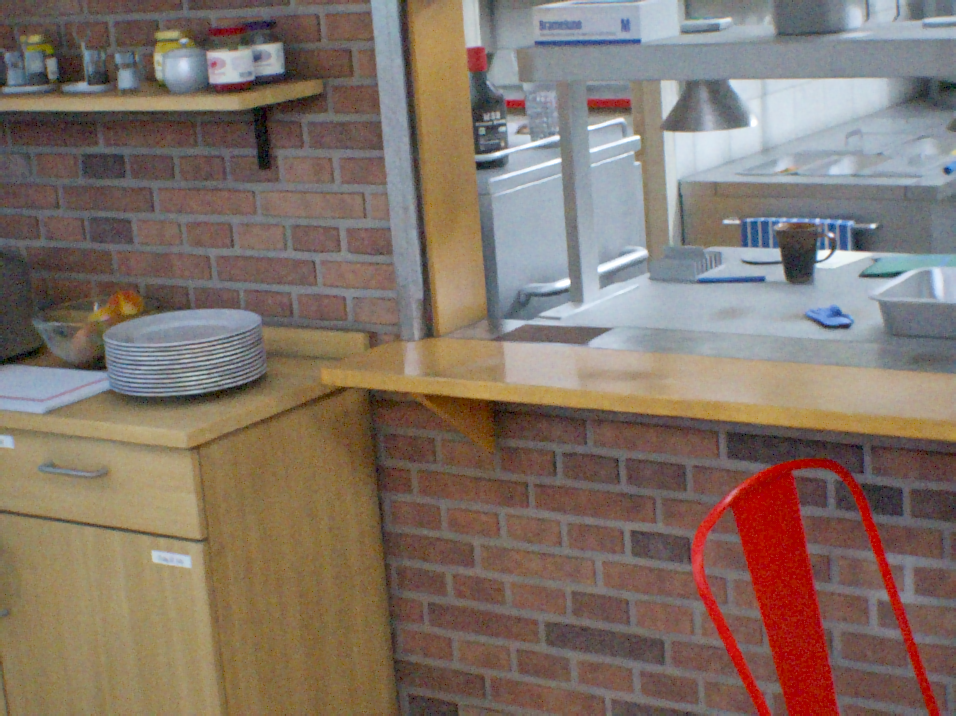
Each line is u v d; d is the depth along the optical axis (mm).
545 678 3683
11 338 3918
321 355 3771
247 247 3840
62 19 3973
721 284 3888
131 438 3408
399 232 3585
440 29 3581
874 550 3125
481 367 3390
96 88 3717
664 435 3428
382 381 3410
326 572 3681
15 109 3767
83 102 3668
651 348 3427
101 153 3997
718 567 3429
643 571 3514
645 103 5307
